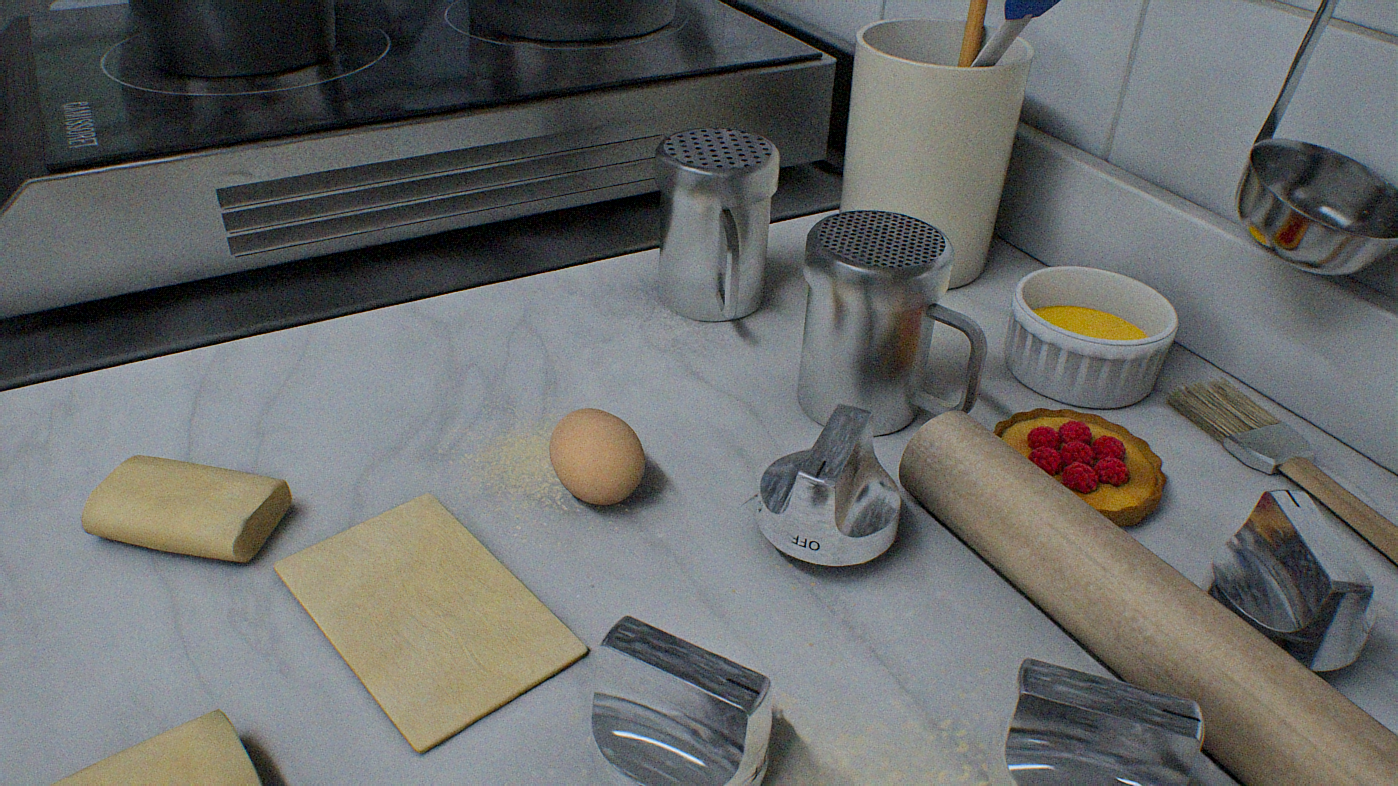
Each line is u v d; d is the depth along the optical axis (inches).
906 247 21.16
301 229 26.52
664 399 23.54
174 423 22.23
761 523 19.18
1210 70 24.48
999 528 18.40
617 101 29.04
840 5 35.90
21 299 24.21
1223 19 23.88
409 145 26.84
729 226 23.93
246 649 17.28
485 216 28.89
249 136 25.16
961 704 16.84
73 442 21.59
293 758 15.61
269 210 25.89
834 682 17.13
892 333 21.17
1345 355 22.39
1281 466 21.83
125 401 22.82
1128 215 26.50
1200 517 20.80
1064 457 21.18
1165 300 24.29
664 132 30.03
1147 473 21.15
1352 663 17.77
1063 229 28.50
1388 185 21.31
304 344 24.92
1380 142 21.51
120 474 19.35
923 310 21.19
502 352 24.91
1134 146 26.87
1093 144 28.00
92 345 24.60
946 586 19.01
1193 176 25.58
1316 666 16.81
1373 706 17.02
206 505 18.72
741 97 30.92
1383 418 21.99
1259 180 20.38
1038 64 28.97
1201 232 24.76
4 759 15.39
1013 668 17.49
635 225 30.71
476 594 18.26
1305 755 14.35
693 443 22.25
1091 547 17.32
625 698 14.77
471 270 28.16
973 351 20.92
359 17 33.45
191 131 25.19
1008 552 18.26
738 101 30.94
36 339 24.73
